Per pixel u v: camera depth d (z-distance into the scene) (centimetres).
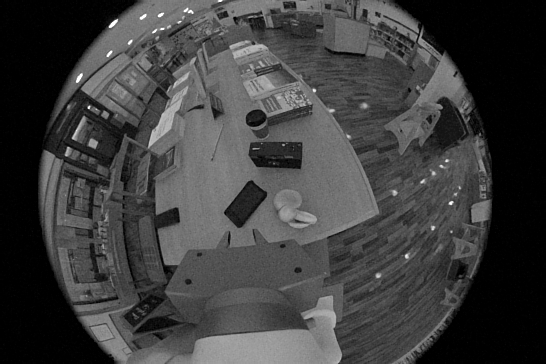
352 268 90.5
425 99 53.4
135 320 40.8
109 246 65.2
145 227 131.0
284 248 13.3
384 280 76.3
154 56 284.6
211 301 6.4
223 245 17.9
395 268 75.5
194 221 43.8
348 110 122.7
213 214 42.6
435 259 51.1
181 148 54.0
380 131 108.6
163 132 48.2
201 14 229.7
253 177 42.2
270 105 41.0
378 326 56.3
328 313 27.3
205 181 46.1
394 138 102.4
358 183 34.5
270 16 193.8
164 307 119.0
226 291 6.9
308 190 37.7
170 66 390.9
